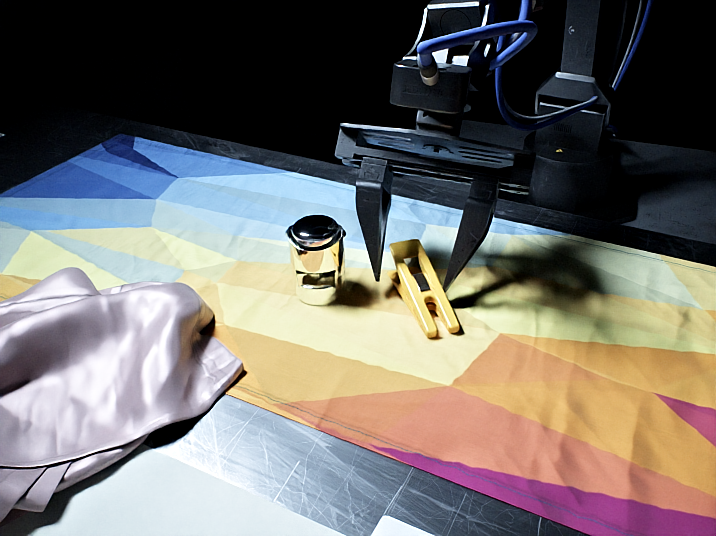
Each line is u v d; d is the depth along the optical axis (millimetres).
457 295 555
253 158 777
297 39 4320
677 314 528
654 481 402
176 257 610
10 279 587
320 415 450
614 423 439
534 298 549
